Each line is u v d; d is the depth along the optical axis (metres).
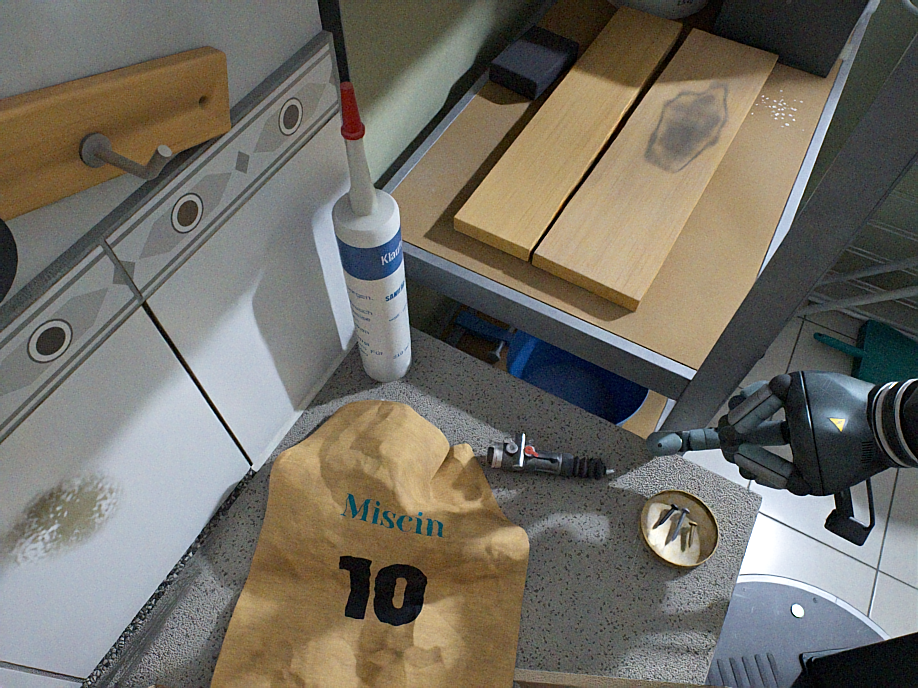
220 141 0.376
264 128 0.406
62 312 0.329
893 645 0.877
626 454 0.602
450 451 0.592
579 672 0.504
